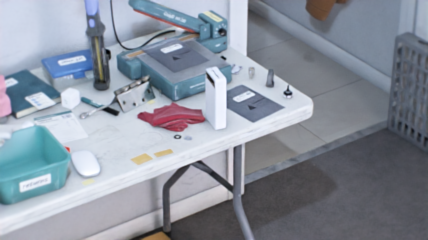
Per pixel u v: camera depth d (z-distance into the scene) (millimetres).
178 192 3841
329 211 3920
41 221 3543
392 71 4253
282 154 4228
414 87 4178
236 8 3611
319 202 3966
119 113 3031
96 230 3696
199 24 3253
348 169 4142
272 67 4803
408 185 4055
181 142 2908
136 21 3423
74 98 3047
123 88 3032
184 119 2970
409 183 4066
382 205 3951
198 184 3880
